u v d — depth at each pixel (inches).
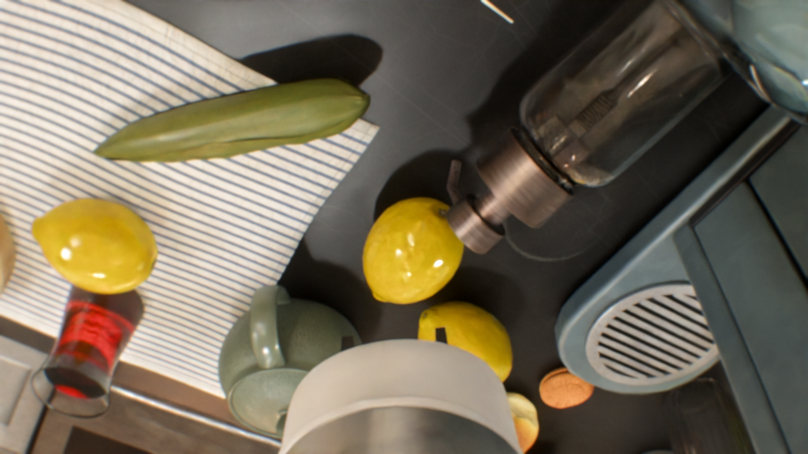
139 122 15.71
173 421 73.38
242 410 19.38
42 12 14.50
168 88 15.94
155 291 20.22
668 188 18.28
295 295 20.49
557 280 20.36
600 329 20.05
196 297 20.41
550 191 14.53
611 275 19.13
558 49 15.65
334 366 8.96
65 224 16.39
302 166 17.49
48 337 21.53
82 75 15.61
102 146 16.07
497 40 15.49
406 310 21.01
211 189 17.89
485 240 15.49
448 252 16.86
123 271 16.79
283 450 7.45
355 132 16.90
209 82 15.87
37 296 20.25
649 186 18.23
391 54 15.65
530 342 22.10
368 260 17.46
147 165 17.34
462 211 15.46
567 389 22.86
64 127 16.50
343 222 18.76
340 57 15.66
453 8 14.98
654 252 18.36
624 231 19.21
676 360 21.10
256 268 19.68
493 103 16.54
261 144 15.41
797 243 14.22
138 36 15.04
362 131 16.88
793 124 15.56
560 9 15.03
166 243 19.03
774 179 15.49
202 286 20.12
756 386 13.76
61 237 16.32
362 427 6.92
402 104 16.50
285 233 18.88
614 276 19.05
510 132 14.87
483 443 7.02
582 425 25.19
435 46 15.55
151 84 15.86
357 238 19.14
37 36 14.88
